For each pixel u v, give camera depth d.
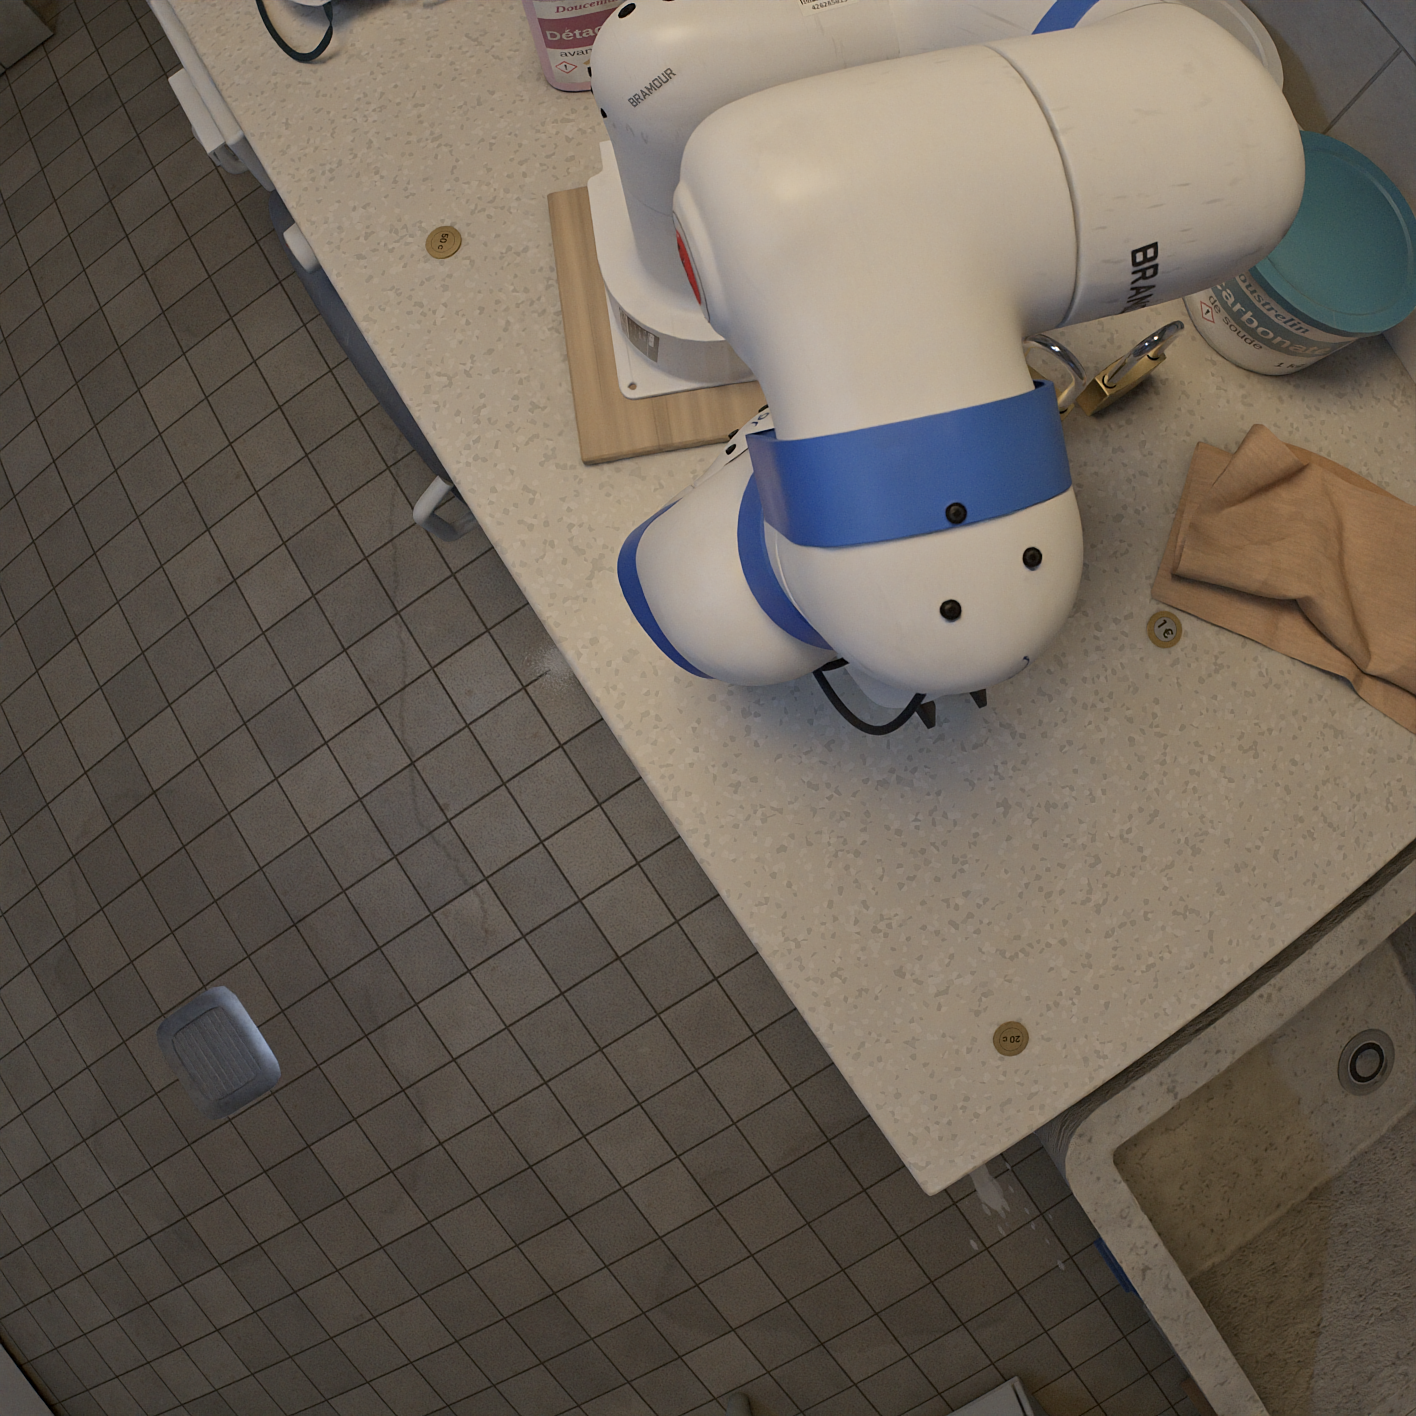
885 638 0.259
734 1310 1.505
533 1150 1.517
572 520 0.640
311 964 1.529
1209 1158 0.981
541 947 1.527
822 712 0.635
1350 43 0.527
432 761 1.538
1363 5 0.493
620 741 0.637
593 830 1.532
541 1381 1.502
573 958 1.526
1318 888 0.628
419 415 0.644
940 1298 1.502
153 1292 1.511
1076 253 0.230
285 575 1.549
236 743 1.541
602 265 0.557
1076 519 0.261
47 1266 1.513
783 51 0.358
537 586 0.639
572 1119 1.518
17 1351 1.506
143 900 1.534
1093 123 0.216
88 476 1.559
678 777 0.635
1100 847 0.631
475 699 1.540
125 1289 1.511
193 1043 1.522
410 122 0.651
